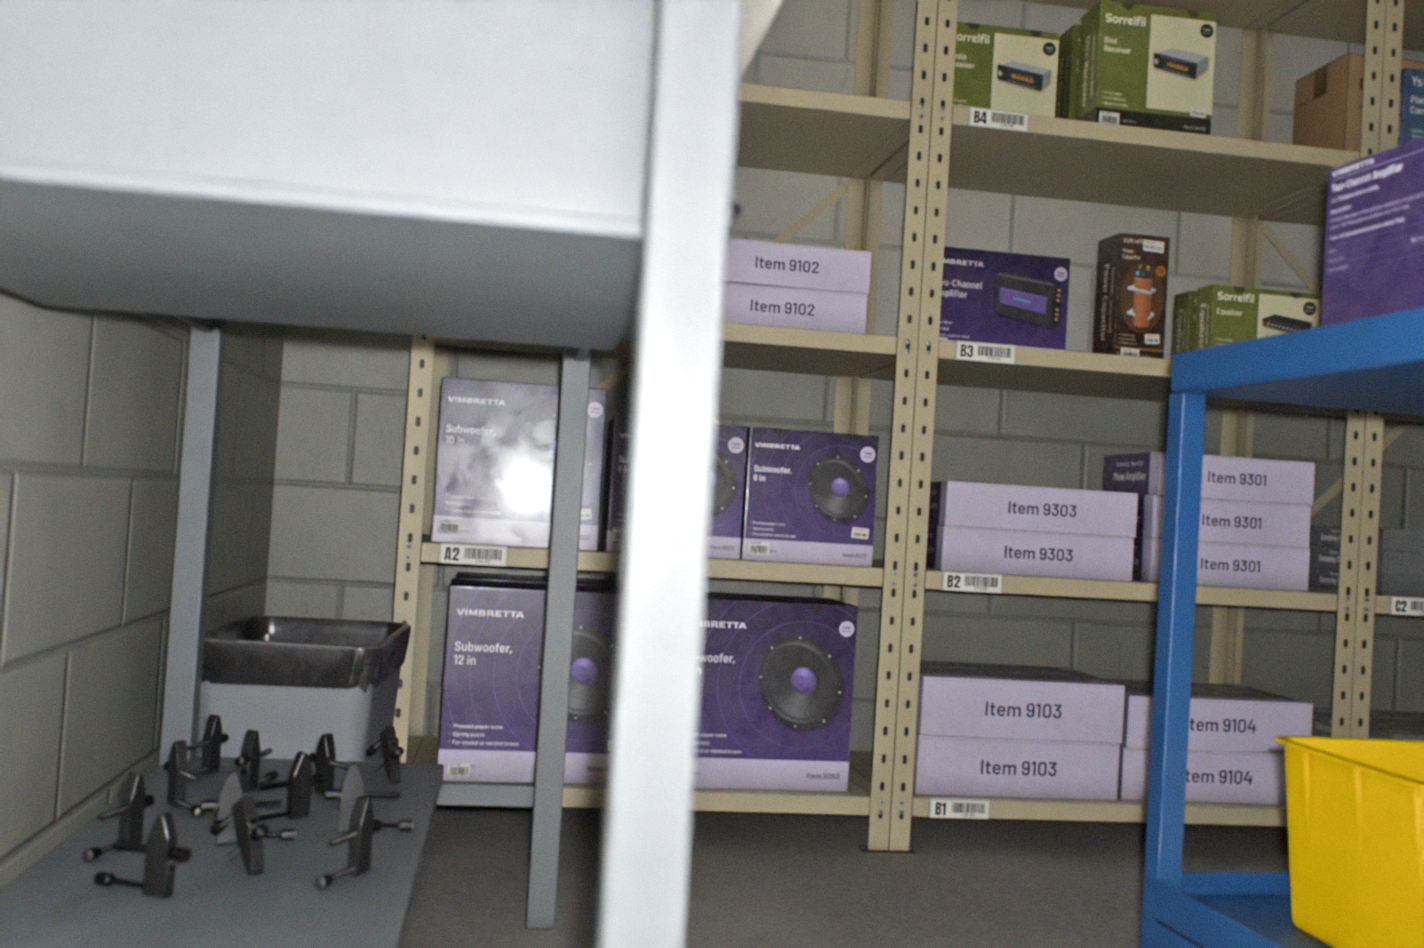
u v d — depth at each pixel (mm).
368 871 1316
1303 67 3061
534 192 670
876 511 2886
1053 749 2467
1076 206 2969
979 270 2686
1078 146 2518
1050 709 2467
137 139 640
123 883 1208
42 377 1352
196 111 645
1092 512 2488
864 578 2384
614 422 2345
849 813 2373
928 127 2416
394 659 2055
